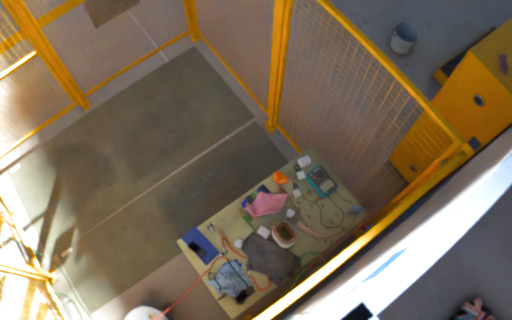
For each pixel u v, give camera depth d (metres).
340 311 0.870
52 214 3.383
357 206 2.498
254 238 2.575
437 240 0.901
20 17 2.475
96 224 3.361
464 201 0.952
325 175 2.670
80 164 3.546
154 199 3.443
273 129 3.671
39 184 3.477
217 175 3.521
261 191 2.662
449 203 1.242
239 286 2.477
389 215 1.516
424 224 1.276
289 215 2.612
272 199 2.653
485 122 2.247
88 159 3.564
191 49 3.971
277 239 2.481
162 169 3.535
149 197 3.448
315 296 2.061
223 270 2.501
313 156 2.783
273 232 2.484
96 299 3.144
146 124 3.684
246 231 2.604
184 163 3.557
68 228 3.343
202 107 3.744
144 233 3.342
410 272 0.876
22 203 3.412
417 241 0.985
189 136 3.645
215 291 2.473
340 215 2.643
